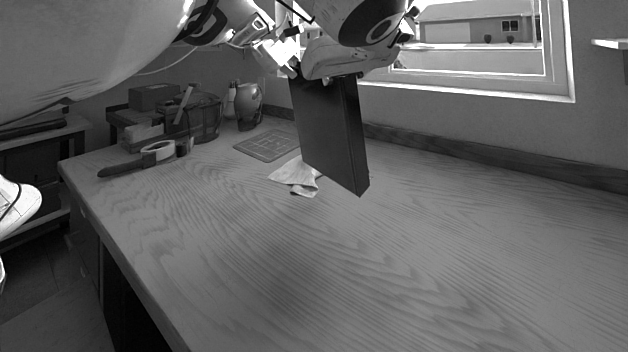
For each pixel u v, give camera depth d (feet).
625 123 2.186
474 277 1.481
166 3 0.260
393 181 2.471
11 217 1.599
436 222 1.918
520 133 2.610
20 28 0.168
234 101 4.277
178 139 3.785
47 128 4.574
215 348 1.197
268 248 1.751
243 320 1.310
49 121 4.797
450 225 1.883
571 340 1.165
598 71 2.284
